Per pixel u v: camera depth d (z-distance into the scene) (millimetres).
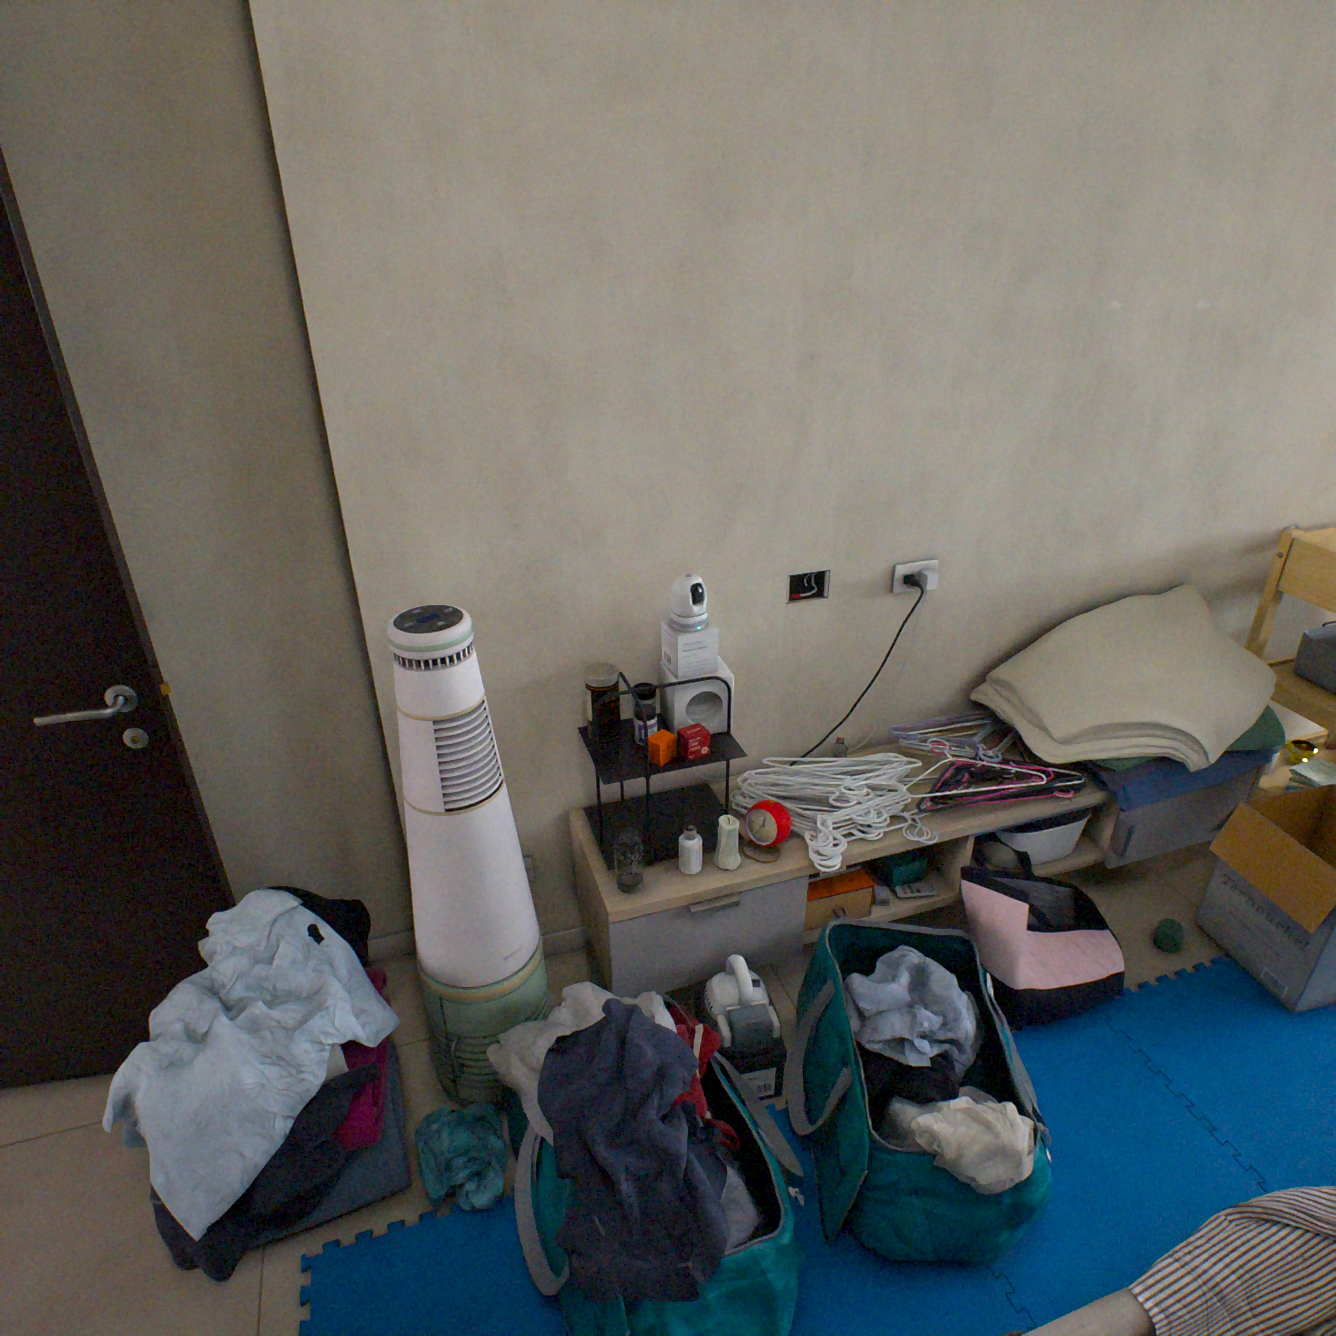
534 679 1900
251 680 1835
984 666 2308
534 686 1908
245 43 1370
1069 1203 1662
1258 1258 739
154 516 1636
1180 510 2285
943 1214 1503
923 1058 1605
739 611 1989
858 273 1726
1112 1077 1906
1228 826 2140
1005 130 1690
